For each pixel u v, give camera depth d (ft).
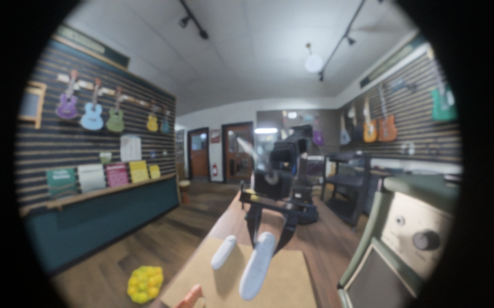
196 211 5.756
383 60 2.242
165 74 5.229
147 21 1.879
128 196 3.283
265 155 10.205
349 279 0.308
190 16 2.137
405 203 0.172
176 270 2.121
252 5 1.971
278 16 2.296
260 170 0.429
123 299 0.905
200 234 3.857
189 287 0.502
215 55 4.463
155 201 4.571
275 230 1.198
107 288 0.934
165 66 4.580
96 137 2.159
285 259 0.746
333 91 6.825
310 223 1.211
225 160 11.779
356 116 5.467
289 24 2.554
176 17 2.105
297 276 0.560
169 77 5.605
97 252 1.656
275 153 0.722
